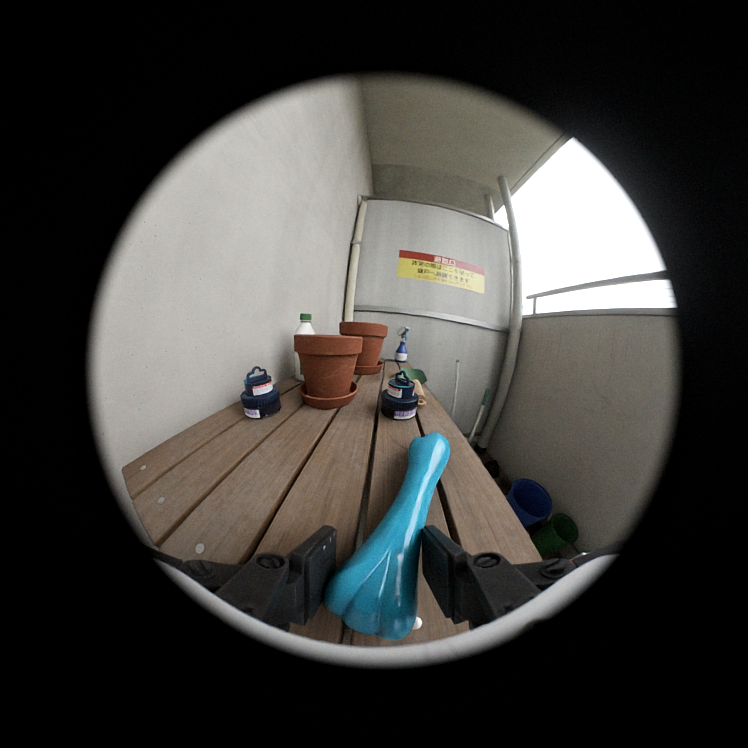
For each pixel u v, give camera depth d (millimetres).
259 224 142
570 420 341
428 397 303
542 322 543
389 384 213
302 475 96
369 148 364
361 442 153
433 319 825
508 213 486
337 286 625
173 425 66
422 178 627
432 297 792
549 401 485
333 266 530
